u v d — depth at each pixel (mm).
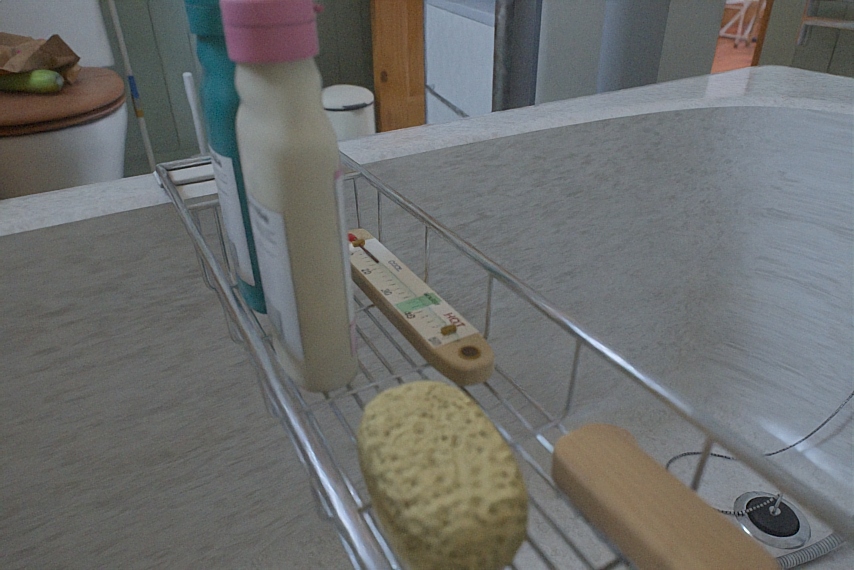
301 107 277
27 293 471
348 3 2056
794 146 709
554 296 753
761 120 710
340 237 308
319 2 2009
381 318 646
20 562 552
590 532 685
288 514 675
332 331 328
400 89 2050
